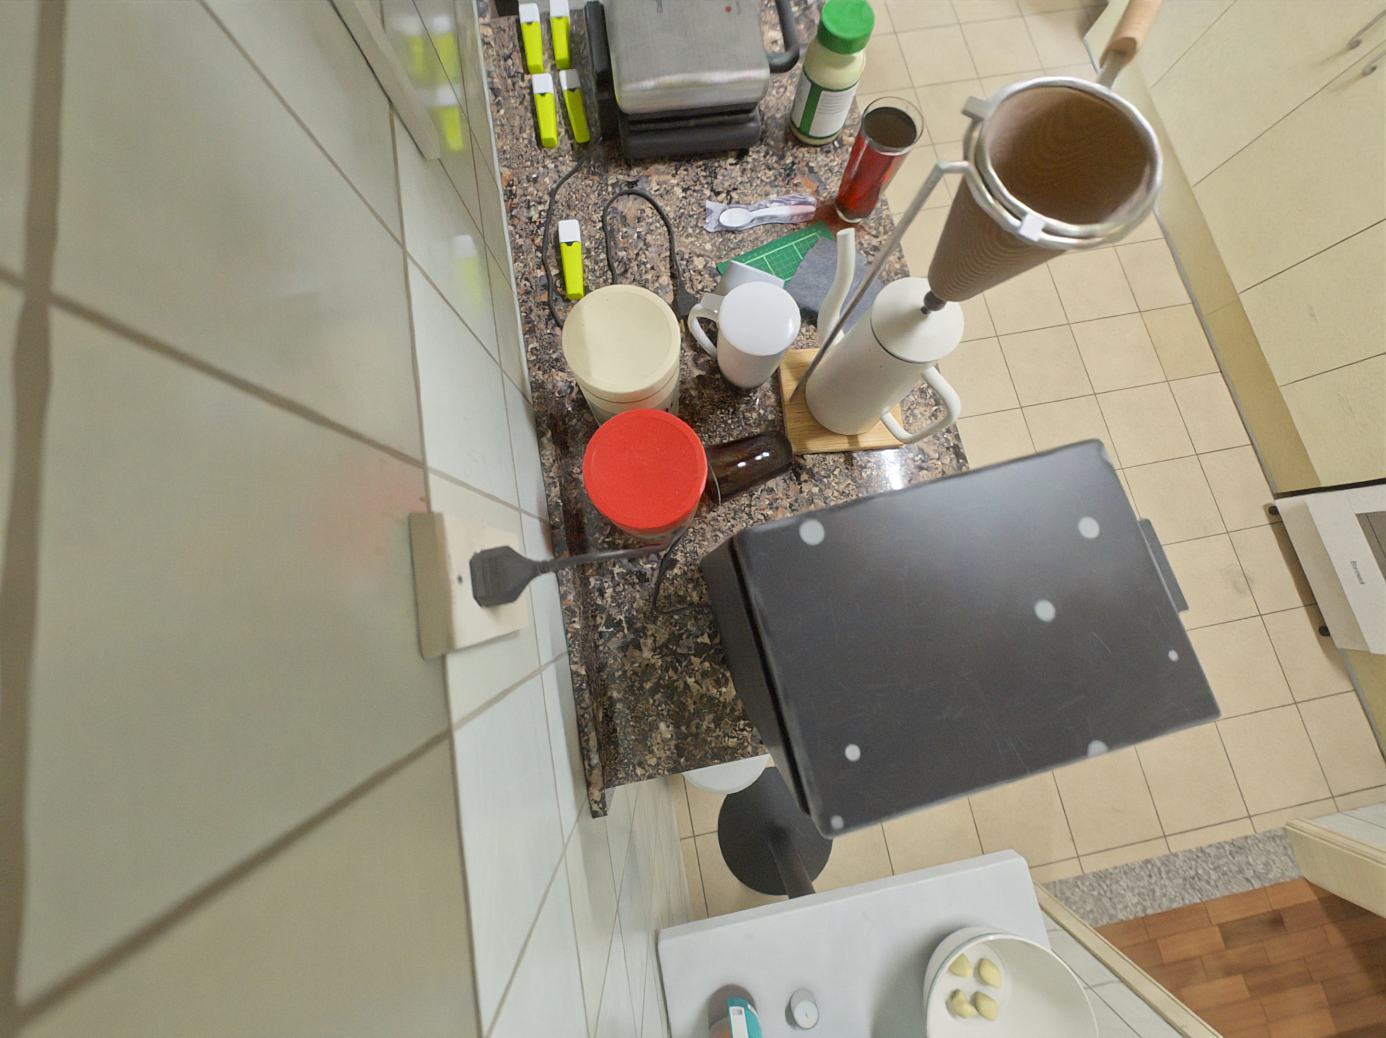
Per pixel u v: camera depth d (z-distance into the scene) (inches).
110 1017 3.39
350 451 7.28
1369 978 49.85
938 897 25.18
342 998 5.34
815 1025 23.46
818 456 22.09
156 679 4.08
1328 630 55.76
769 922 24.81
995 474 9.78
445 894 7.61
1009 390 61.17
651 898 26.58
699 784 38.64
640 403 16.68
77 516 3.74
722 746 19.72
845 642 9.11
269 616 5.31
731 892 50.12
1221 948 50.08
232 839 4.46
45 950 3.13
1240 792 52.91
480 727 9.87
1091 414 60.79
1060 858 51.34
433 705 8.27
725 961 24.45
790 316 17.30
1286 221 52.26
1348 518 50.66
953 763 8.75
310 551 6.10
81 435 3.86
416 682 7.89
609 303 16.07
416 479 9.13
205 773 4.33
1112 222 9.17
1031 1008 23.40
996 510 9.64
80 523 3.75
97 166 4.37
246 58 6.60
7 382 3.47
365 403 7.91
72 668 3.54
